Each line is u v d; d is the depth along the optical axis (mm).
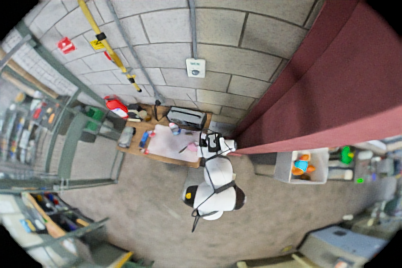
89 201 1501
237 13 237
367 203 1109
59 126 717
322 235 891
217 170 416
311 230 1230
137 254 1115
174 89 867
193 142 996
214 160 489
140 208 1545
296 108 500
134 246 1207
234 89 745
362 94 145
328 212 1341
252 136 1109
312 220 1334
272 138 706
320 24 145
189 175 1032
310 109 394
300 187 1627
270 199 1592
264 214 1500
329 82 275
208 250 1250
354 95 175
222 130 1673
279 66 461
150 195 1635
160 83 806
